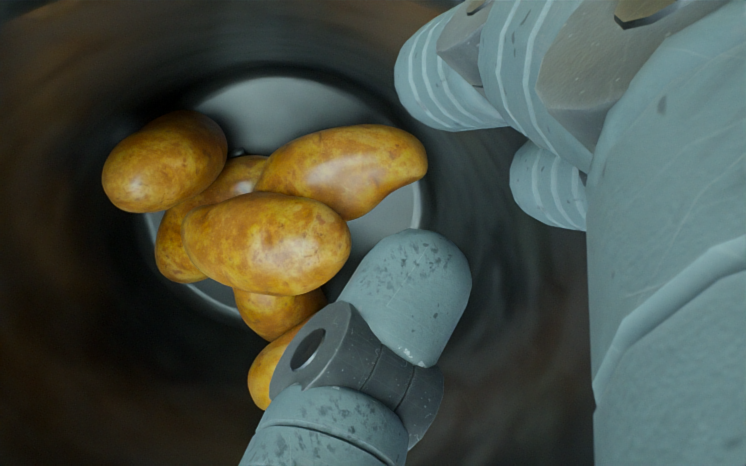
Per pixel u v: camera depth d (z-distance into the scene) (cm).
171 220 38.8
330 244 31.0
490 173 31.9
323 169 34.3
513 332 32.4
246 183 38.4
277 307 37.4
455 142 34.1
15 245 29.0
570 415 27.1
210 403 37.9
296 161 34.8
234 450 35.3
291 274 31.2
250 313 37.7
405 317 14.9
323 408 13.3
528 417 29.3
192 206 38.3
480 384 33.3
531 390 29.8
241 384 40.4
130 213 41.9
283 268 31.1
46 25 17.8
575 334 27.5
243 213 32.1
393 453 13.4
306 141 35.2
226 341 43.7
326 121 42.1
